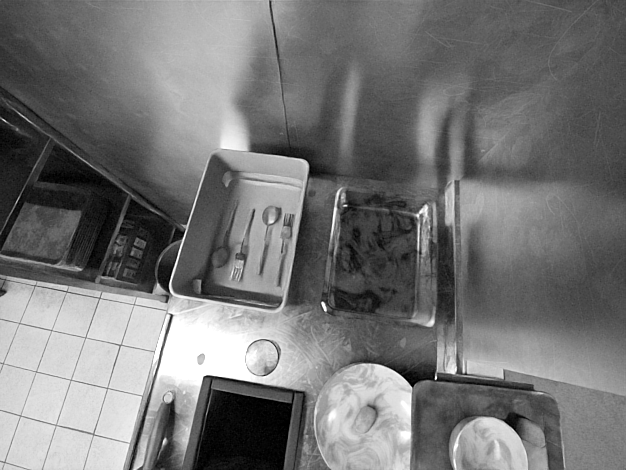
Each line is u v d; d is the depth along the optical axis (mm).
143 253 1420
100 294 1540
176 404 607
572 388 1397
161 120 675
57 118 725
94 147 851
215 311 674
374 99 519
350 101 532
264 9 389
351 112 560
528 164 467
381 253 723
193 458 557
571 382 330
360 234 739
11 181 720
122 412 1350
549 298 386
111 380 1397
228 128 667
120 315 1504
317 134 642
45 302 1520
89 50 494
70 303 1521
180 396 613
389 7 362
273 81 512
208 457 648
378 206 755
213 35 439
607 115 331
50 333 1468
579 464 1285
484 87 454
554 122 418
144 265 1434
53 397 1365
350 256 720
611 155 321
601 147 335
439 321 666
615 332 288
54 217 980
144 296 1321
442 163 670
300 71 482
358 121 581
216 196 704
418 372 633
